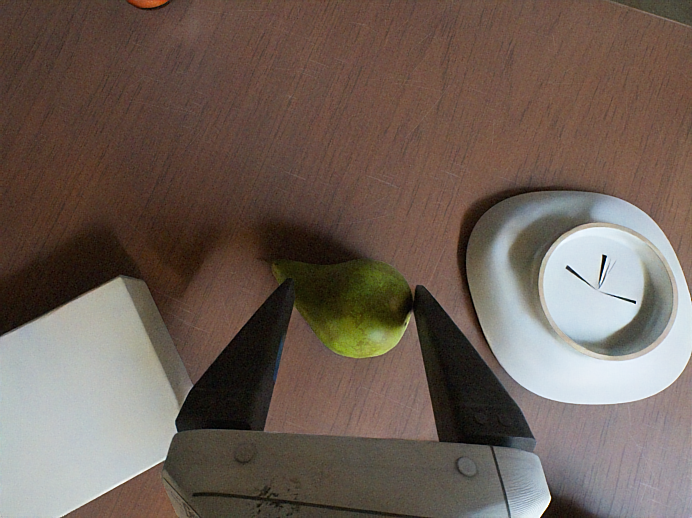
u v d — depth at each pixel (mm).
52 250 250
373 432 232
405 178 257
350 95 266
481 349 240
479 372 144
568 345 211
